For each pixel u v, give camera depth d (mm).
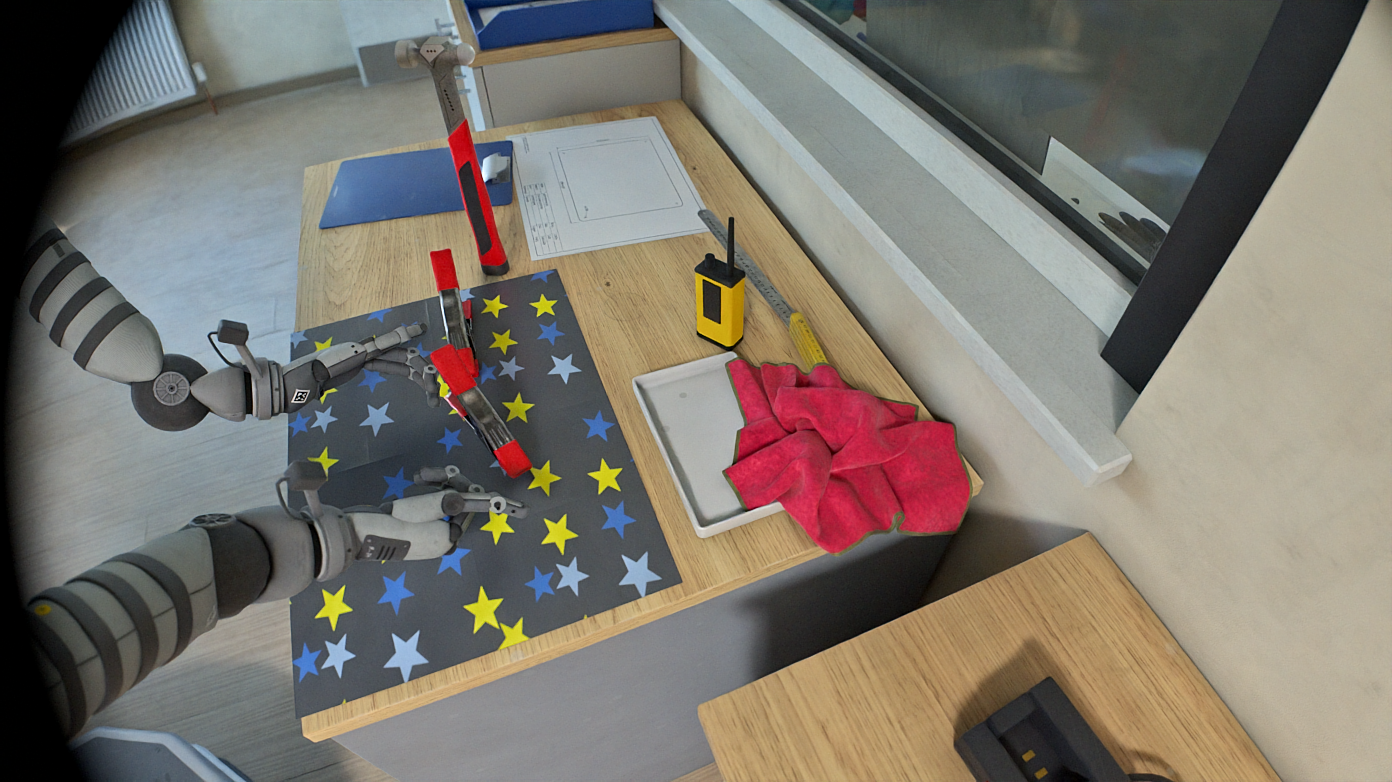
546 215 1078
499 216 1070
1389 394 376
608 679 750
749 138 1169
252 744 1177
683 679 851
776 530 728
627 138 1257
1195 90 561
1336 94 352
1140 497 598
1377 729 427
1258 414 468
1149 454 576
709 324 884
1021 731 525
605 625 647
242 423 1667
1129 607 617
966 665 573
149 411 568
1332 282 392
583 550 696
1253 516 494
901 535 811
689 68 1339
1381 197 348
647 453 784
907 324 877
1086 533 669
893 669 567
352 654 605
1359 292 377
